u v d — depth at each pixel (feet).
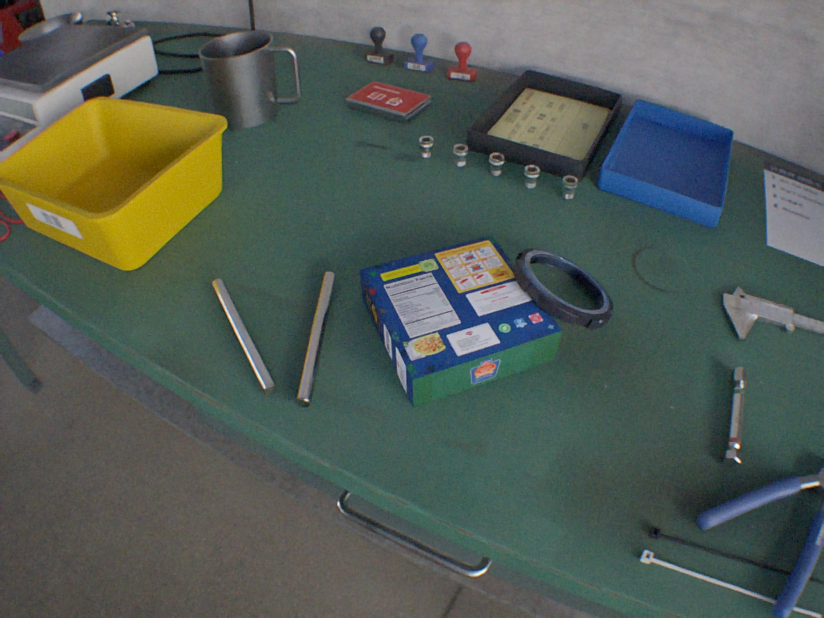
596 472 1.395
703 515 1.251
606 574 1.208
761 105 2.380
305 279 1.875
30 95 2.413
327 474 1.460
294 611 3.518
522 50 2.850
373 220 2.080
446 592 3.629
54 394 4.690
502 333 1.554
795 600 1.058
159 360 1.644
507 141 2.277
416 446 1.458
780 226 2.082
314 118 2.614
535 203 2.148
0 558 3.560
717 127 2.452
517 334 1.551
